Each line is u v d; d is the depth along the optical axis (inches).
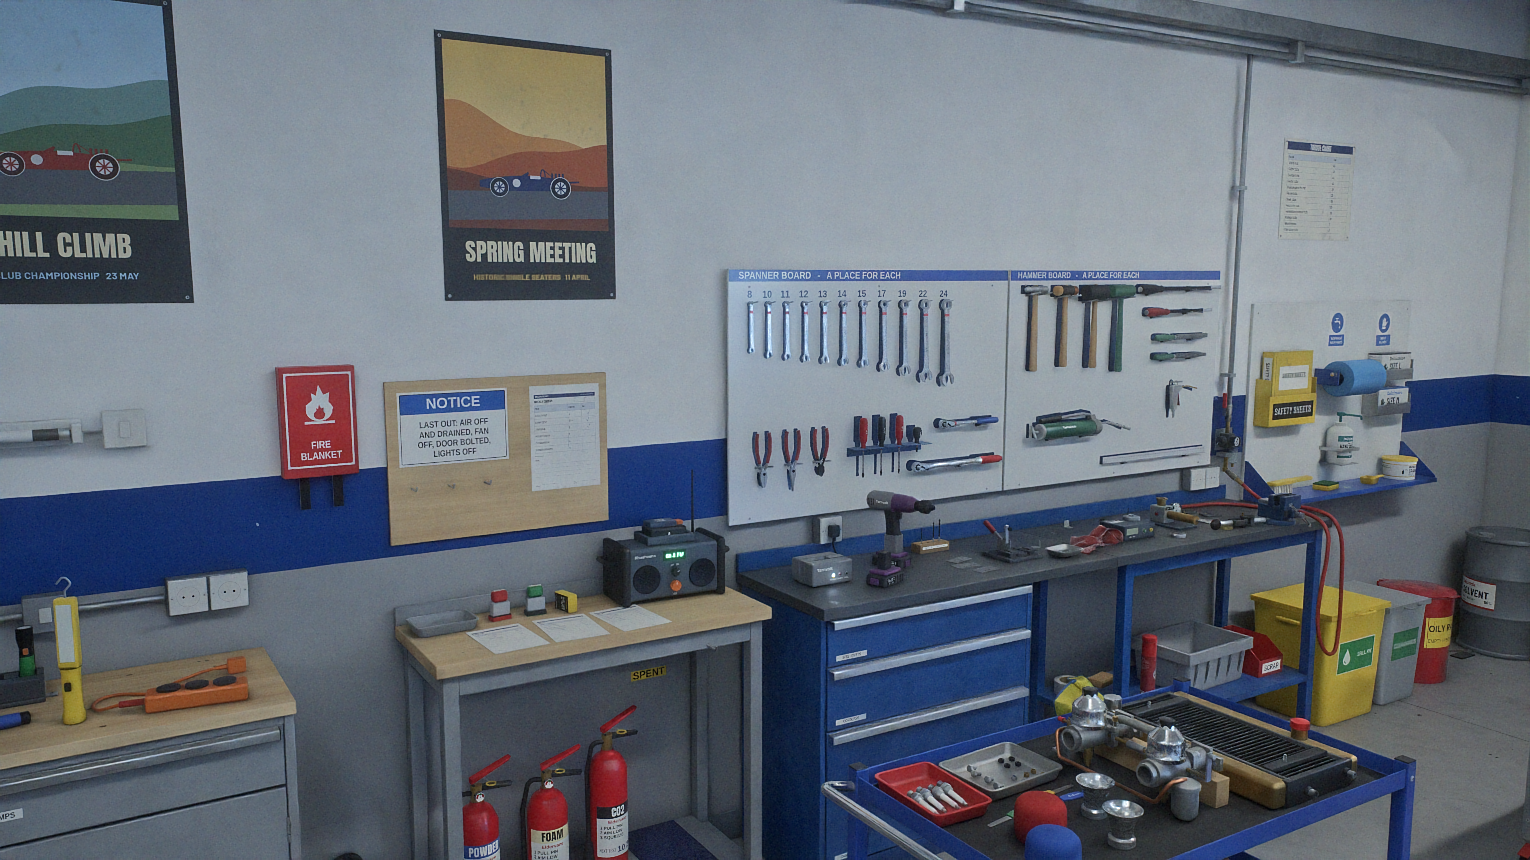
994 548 158.57
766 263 143.03
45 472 105.75
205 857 100.06
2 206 101.68
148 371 109.06
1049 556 154.15
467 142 121.92
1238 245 187.00
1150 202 177.75
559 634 120.32
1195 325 184.72
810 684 133.58
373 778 124.82
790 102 142.13
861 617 132.48
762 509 145.51
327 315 116.75
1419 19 208.17
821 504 150.25
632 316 134.35
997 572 145.80
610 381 133.86
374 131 117.05
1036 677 173.18
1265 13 180.58
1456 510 234.80
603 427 133.56
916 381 156.16
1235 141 186.34
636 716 140.93
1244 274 191.51
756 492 144.74
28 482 105.16
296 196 113.96
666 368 137.47
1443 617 207.19
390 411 120.66
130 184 106.44
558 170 127.48
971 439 162.61
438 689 113.44
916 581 141.43
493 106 122.91
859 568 147.63
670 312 136.87
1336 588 200.30
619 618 125.91
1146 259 178.80
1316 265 201.32
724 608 129.87
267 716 100.85
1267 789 86.57
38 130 102.39
